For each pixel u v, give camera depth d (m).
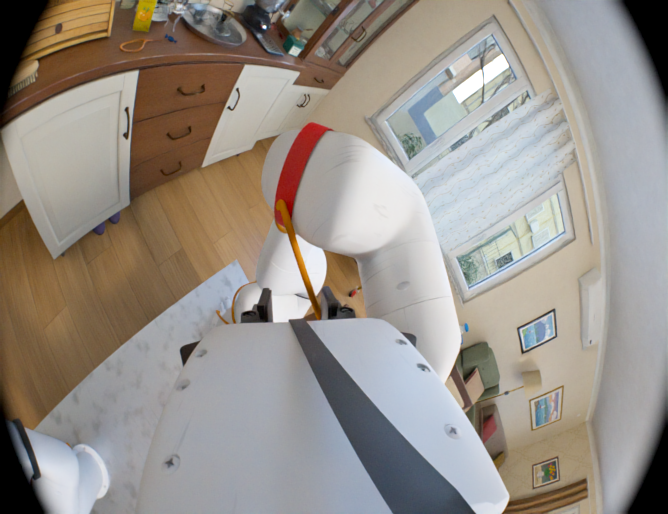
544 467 2.008
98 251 0.699
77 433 0.191
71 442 0.165
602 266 1.191
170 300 0.976
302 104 1.693
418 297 0.158
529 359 2.079
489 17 1.040
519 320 1.986
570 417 1.962
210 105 0.865
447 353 0.143
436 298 0.160
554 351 1.847
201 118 0.884
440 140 1.725
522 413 2.437
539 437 2.442
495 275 1.986
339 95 1.931
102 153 0.467
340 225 0.149
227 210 1.443
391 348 0.081
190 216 1.211
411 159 1.929
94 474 0.162
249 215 1.577
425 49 1.427
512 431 2.679
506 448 2.625
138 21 0.332
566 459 1.707
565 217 1.354
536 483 1.930
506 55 1.119
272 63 0.942
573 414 1.912
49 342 0.360
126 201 0.776
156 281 0.941
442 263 0.180
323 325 0.101
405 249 0.172
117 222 0.817
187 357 0.091
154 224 1.008
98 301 0.649
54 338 0.391
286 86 1.252
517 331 2.045
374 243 0.174
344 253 0.181
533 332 1.928
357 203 0.145
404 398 0.053
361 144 0.154
